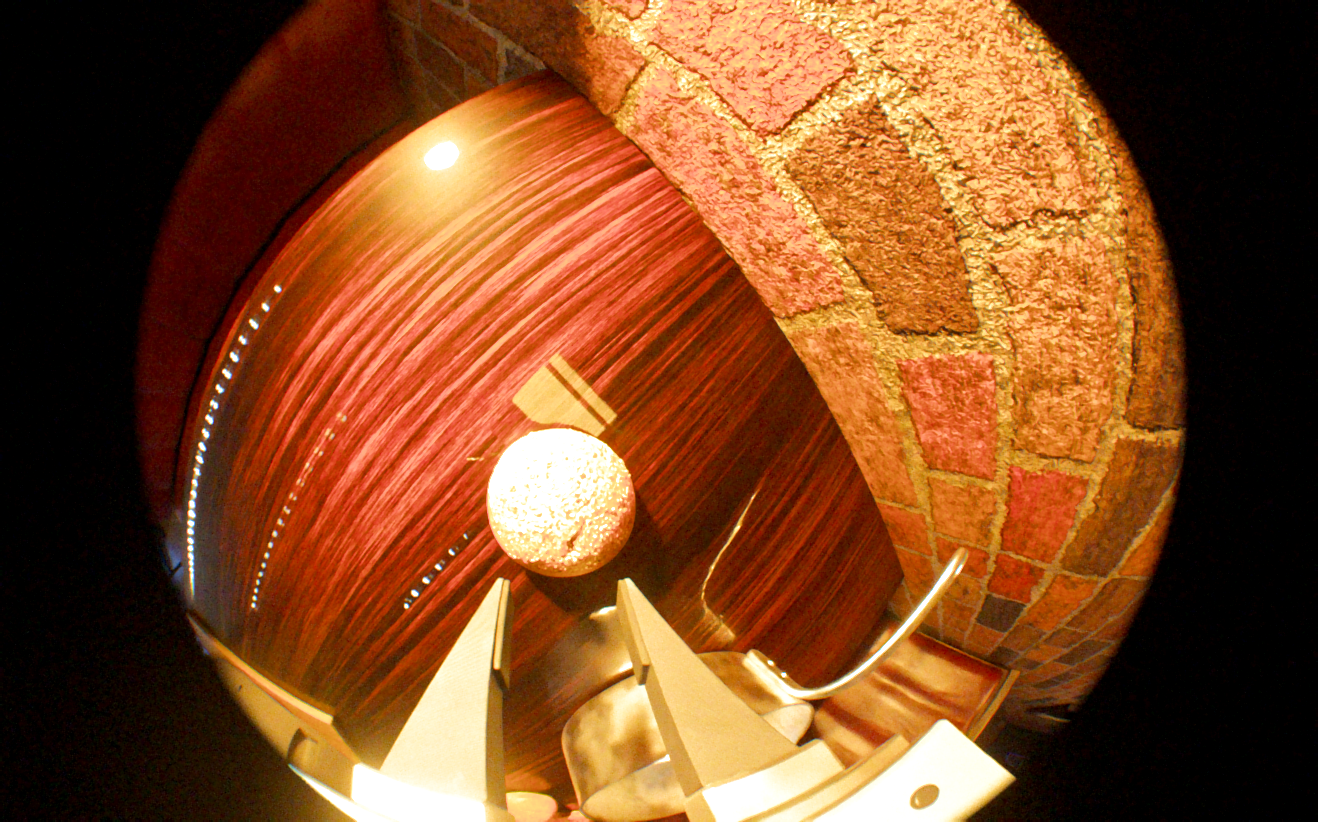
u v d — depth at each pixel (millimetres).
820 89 77
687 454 182
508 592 73
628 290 166
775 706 129
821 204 123
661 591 178
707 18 72
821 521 234
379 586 110
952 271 94
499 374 142
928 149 66
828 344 191
